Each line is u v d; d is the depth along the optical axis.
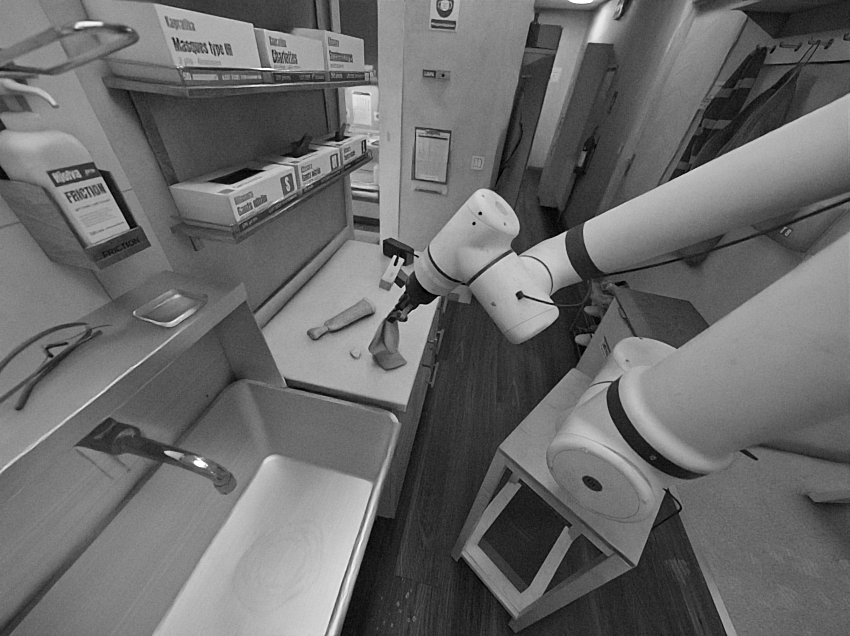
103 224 0.443
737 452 1.782
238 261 0.825
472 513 0.986
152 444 0.456
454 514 1.419
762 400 0.322
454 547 1.218
